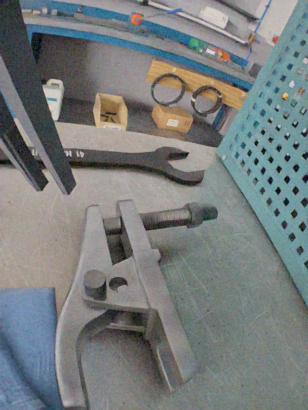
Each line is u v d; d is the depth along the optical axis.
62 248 0.206
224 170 0.403
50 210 0.228
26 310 0.157
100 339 0.164
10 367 0.123
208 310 0.212
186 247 0.256
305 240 0.264
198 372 0.168
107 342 0.164
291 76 0.277
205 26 1.739
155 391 0.149
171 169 0.333
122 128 1.776
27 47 0.058
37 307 0.162
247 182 0.362
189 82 1.681
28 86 0.064
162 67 1.550
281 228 0.300
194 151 0.412
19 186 0.234
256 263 0.276
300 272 0.266
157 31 1.706
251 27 1.804
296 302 0.253
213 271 0.246
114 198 0.270
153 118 2.159
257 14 1.705
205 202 0.322
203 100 2.334
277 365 0.189
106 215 0.249
